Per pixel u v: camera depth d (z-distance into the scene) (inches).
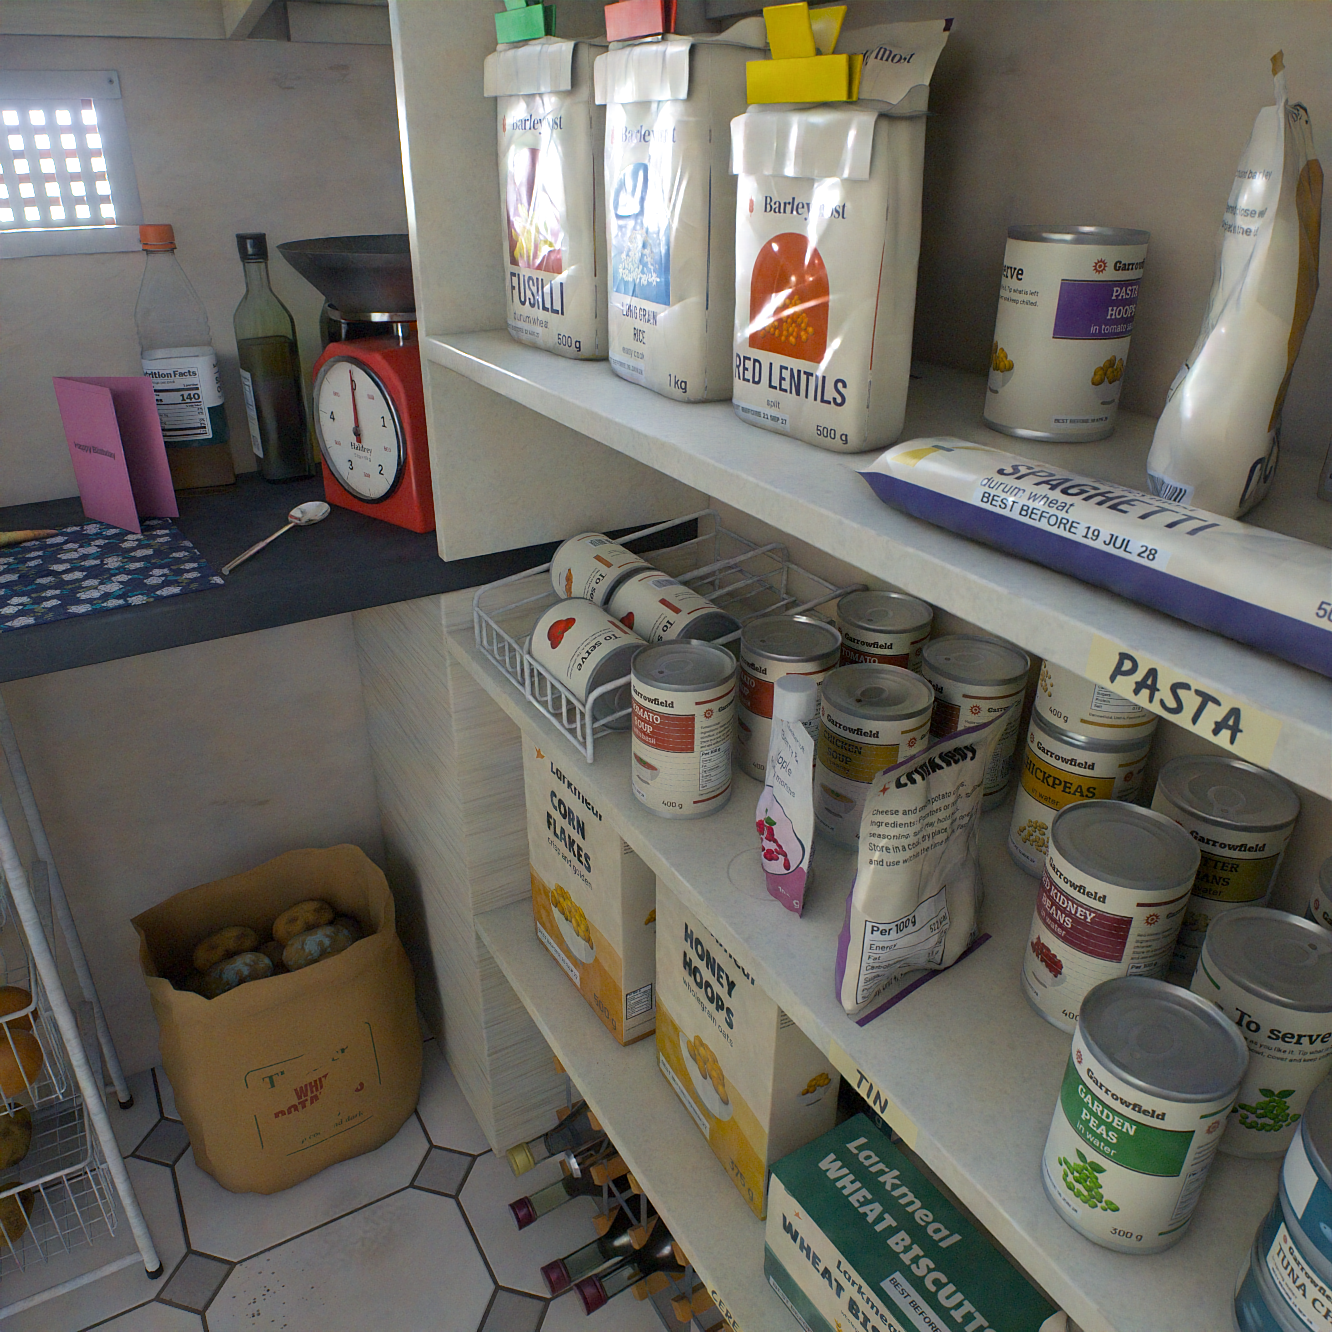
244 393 47.49
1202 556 13.77
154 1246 50.57
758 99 21.28
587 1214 52.43
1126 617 14.74
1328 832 24.23
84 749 51.58
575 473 40.74
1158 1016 18.09
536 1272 49.66
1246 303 16.15
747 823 29.93
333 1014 50.34
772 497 20.25
